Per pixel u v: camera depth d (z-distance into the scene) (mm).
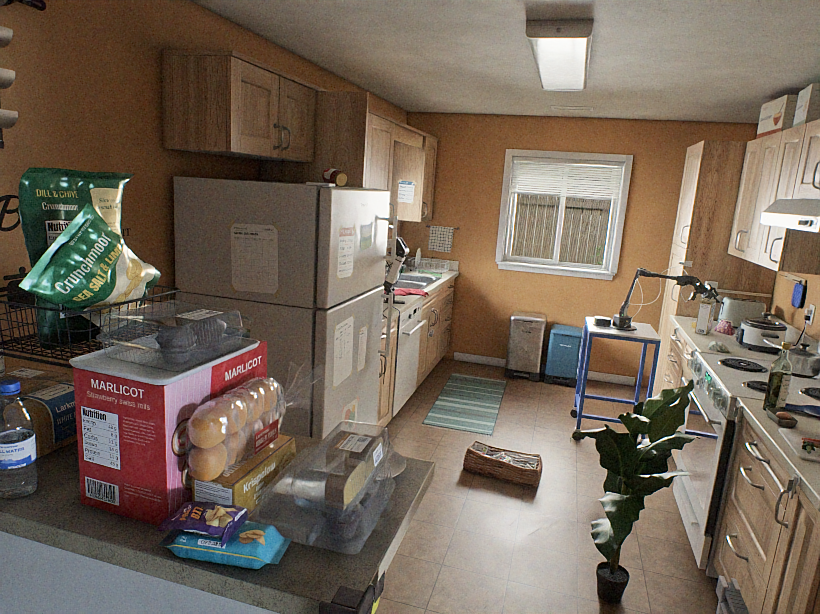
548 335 5514
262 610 917
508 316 5589
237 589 869
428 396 4752
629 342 5315
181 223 2393
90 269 1060
